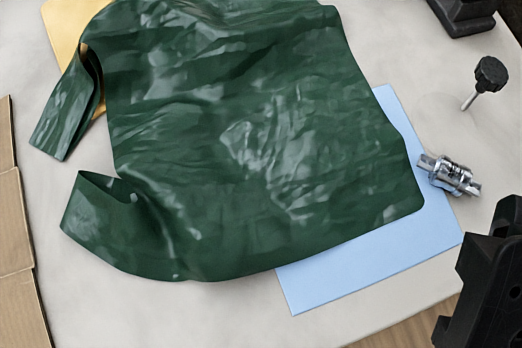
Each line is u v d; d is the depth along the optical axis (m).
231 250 0.332
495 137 0.397
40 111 0.402
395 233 0.364
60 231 0.362
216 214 0.342
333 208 0.367
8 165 0.375
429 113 0.403
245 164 0.381
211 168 0.363
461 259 0.101
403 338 0.450
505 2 0.616
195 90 0.402
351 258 0.357
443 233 0.364
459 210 0.372
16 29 0.440
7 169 0.374
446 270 0.354
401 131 0.396
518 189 0.379
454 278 0.351
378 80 0.414
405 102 0.407
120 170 0.339
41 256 0.354
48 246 0.357
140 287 0.348
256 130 0.389
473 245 0.095
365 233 0.362
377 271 0.353
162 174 0.344
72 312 0.339
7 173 0.372
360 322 0.340
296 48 0.405
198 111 0.390
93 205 0.343
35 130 0.392
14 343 0.319
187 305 0.344
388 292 0.348
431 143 0.393
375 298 0.347
